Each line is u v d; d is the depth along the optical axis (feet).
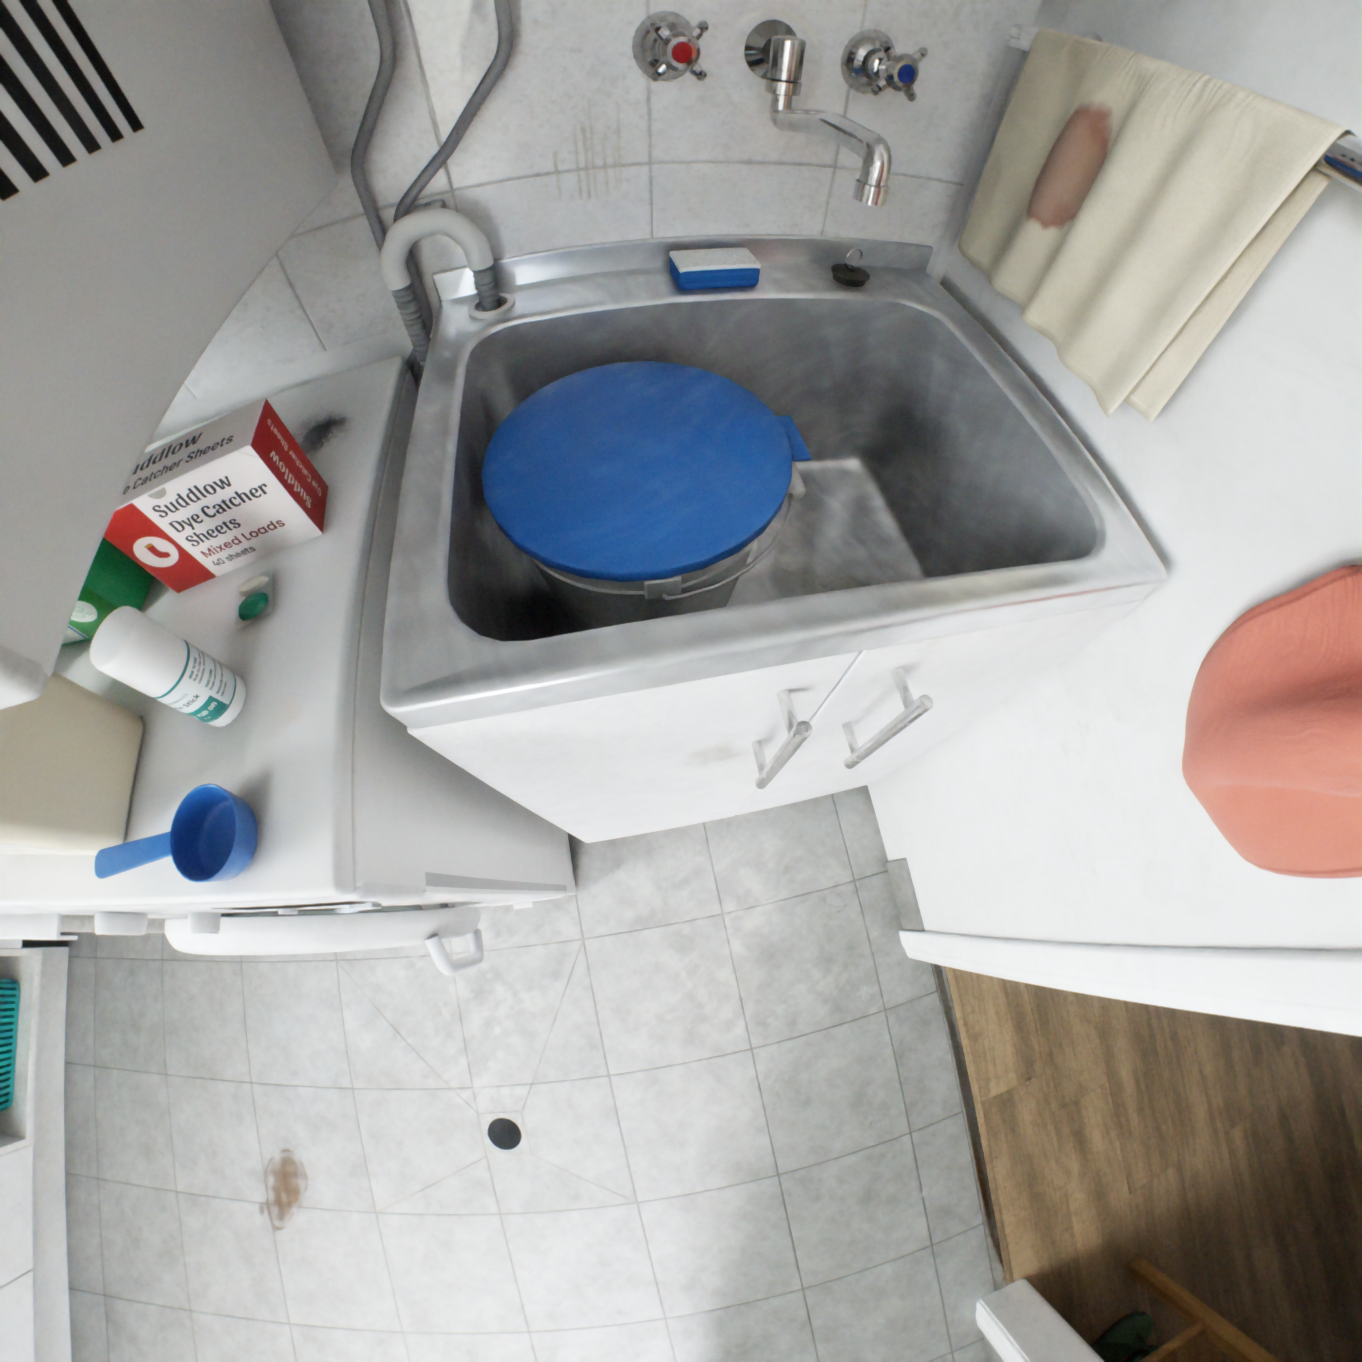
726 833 3.595
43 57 0.236
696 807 2.600
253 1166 2.358
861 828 3.604
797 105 1.106
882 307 1.619
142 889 0.810
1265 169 0.454
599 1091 2.842
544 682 0.917
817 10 0.847
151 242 0.450
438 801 1.457
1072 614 1.133
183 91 0.434
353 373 1.523
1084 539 1.202
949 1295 2.102
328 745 0.972
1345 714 0.522
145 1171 2.185
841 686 1.254
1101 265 0.879
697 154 1.237
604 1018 3.057
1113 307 0.876
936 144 1.215
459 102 0.956
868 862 3.501
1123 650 1.369
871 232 1.544
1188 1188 2.214
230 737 0.970
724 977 3.184
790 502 1.402
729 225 1.487
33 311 0.304
